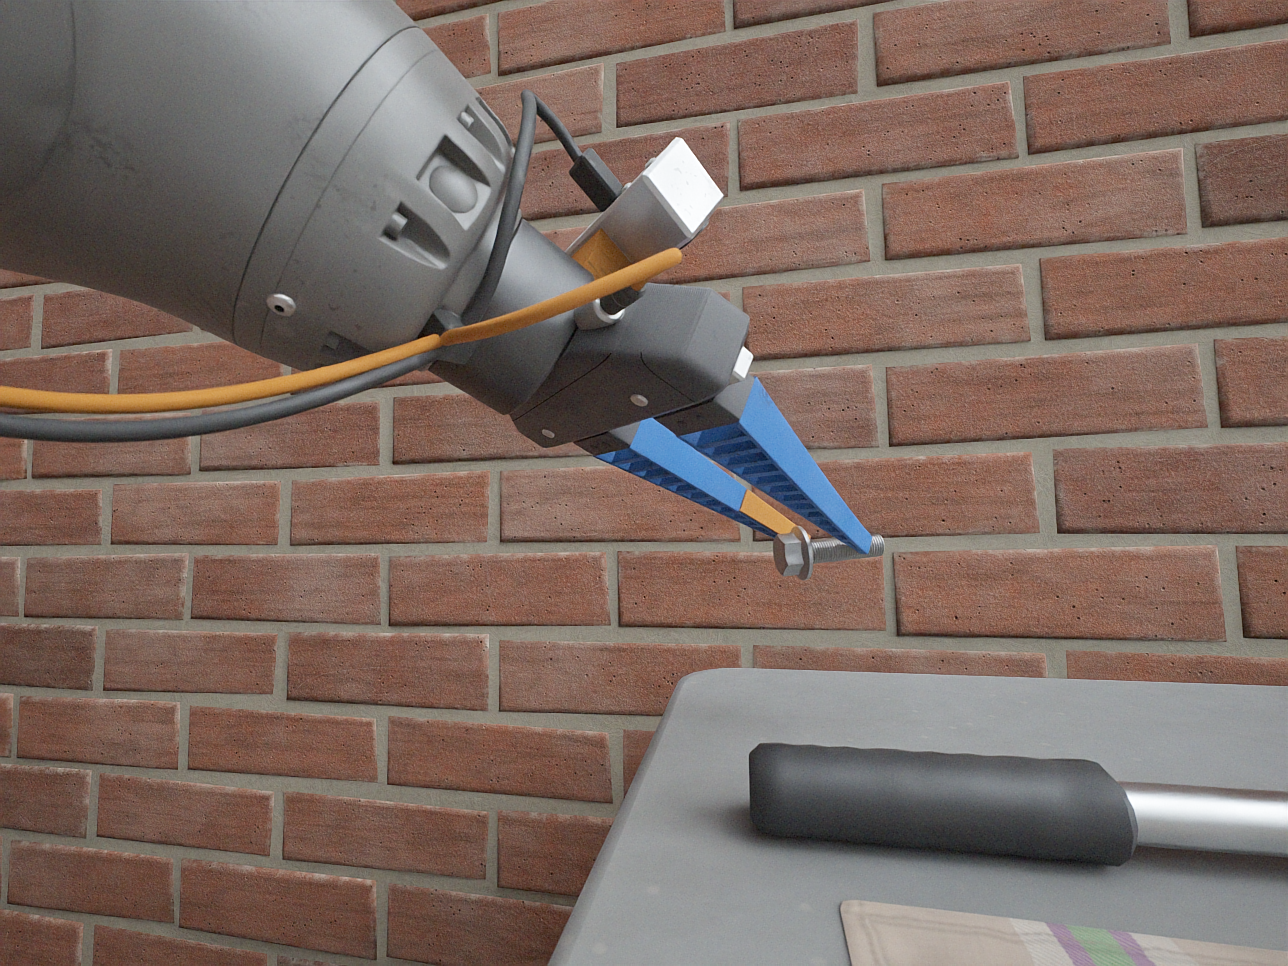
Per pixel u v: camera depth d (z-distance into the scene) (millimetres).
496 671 489
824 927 141
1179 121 408
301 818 516
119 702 564
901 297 439
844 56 461
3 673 596
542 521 486
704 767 233
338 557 526
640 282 141
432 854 489
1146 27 417
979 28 440
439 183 136
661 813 197
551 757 474
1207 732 261
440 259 139
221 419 118
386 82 124
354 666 514
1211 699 308
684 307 155
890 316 440
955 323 430
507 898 475
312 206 121
